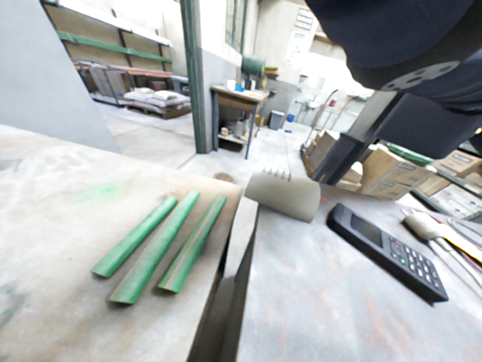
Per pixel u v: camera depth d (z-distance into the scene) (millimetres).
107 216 190
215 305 642
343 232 185
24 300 118
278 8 2269
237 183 1396
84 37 2313
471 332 130
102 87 2339
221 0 1144
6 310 112
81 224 175
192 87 1200
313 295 125
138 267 137
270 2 2241
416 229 221
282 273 134
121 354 108
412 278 147
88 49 2396
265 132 3029
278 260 143
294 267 141
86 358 104
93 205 197
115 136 1579
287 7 2249
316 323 110
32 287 125
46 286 127
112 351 108
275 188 195
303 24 2335
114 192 222
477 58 100
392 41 65
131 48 3050
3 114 339
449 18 58
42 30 362
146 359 109
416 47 73
